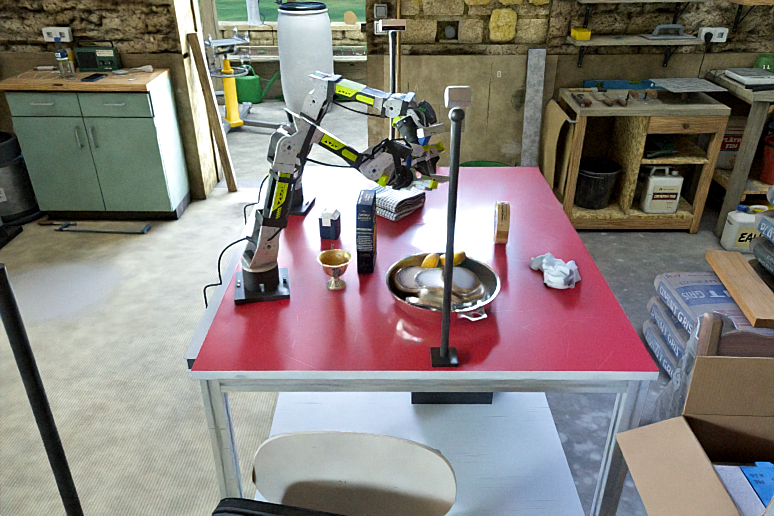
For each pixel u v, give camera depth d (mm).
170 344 2745
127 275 3272
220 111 6018
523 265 1751
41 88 3396
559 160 3748
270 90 6378
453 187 1171
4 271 1149
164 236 3669
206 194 4156
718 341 1255
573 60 3693
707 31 3564
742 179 3458
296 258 1788
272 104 6240
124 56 3709
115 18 3622
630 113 3340
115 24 3634
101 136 3544
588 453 2189
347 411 2035
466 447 1898
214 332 1471
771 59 3527
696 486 1042
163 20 3635
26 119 3502
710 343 1256
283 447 1197
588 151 3960
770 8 3583
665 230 3730
